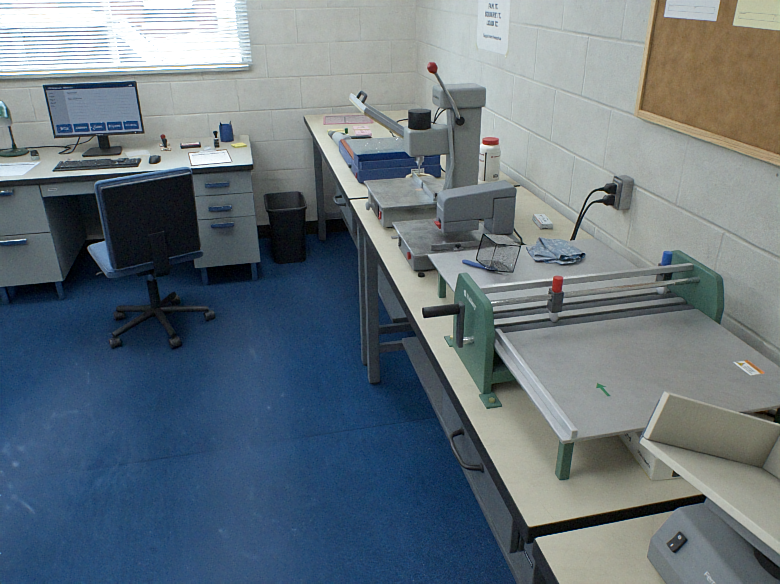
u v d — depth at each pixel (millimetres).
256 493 2354
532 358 1331
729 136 1591
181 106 4134
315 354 3210
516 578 1757
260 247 4473
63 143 4070
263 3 3988
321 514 2260
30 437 2649
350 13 4125
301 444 2597
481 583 2000
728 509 796
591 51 2188
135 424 2720
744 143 1545
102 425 2716
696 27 1664
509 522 1258
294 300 3743
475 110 2321
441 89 2259
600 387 1236
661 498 1139
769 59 1447
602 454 1244
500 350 1360
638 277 1684
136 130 3857
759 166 1524
